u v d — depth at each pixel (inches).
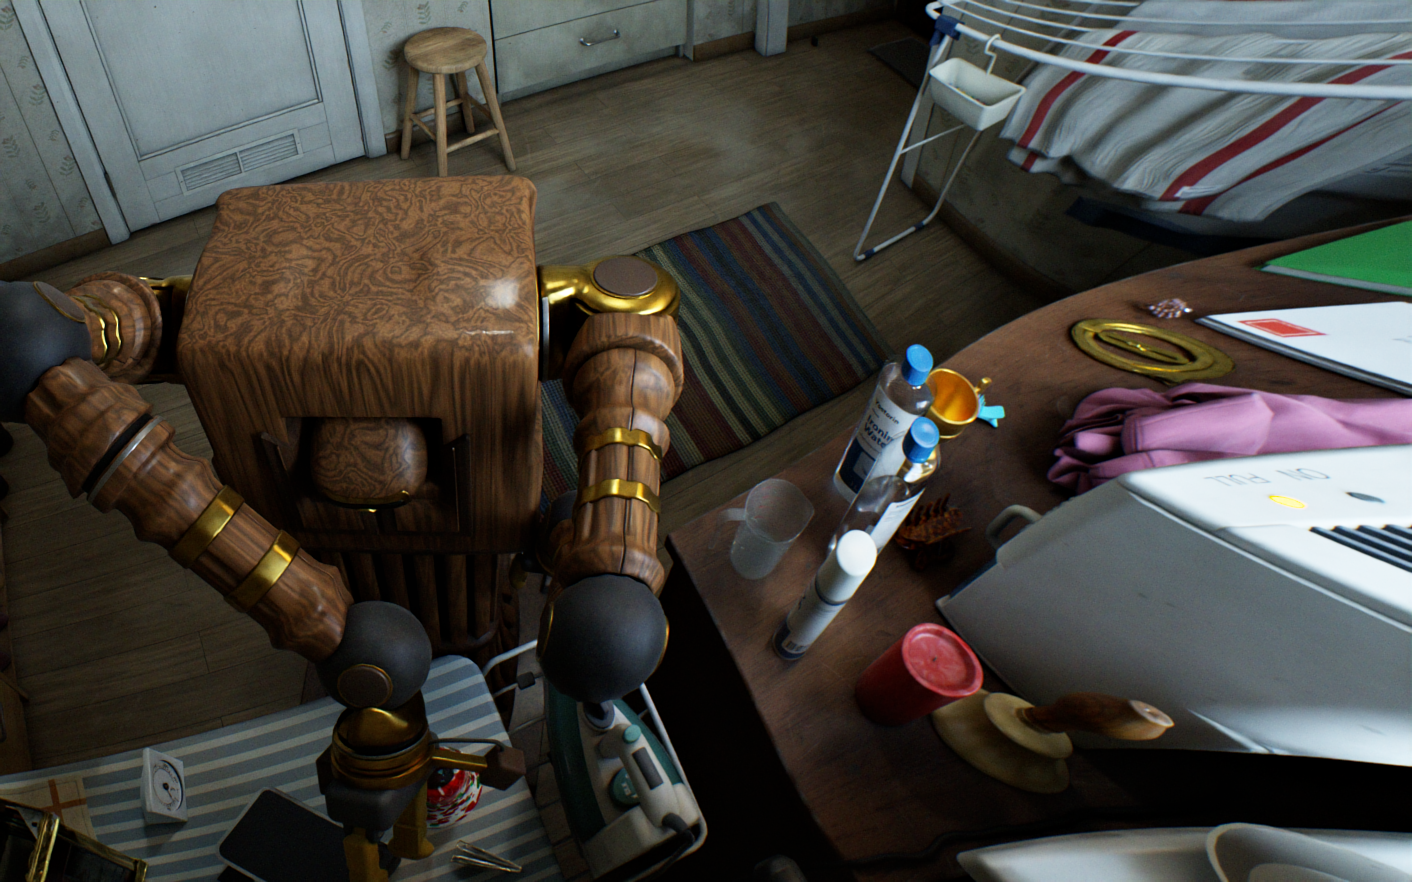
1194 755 21.10
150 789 28.55
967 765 22.17
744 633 28.86
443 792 25.69
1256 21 43.55
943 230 79.23
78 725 66.90
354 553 38.36
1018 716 21.10
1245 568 17.20
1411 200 43.19
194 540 19.33
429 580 39.15
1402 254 32.38
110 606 75.04
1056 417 29.74
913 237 80.09
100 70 96.60
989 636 23.36
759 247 85.94
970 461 29.61
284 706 64.85
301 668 67.01
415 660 18.73
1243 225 47.65
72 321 21.60
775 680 26.77
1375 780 21.64
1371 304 30.84
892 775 22.45
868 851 21.24
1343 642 16.75
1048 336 32.68
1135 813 21.04
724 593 30.51
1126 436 25.91
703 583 31.19
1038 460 28.62
